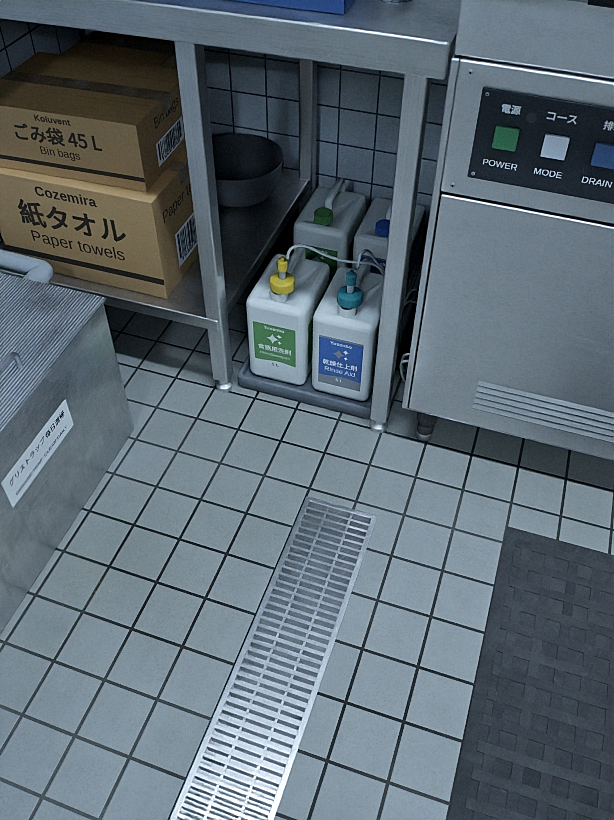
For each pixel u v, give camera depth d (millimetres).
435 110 1798
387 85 1794
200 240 1441
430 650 1318
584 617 1356
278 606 1376
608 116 1008
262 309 1590
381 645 1325
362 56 1053
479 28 992
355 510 1521
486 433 1660
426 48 1016
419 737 1216
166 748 1203
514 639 1326
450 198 1179
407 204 1237
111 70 1540
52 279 1676
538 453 1622
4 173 1529
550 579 1408
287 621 1370
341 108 1875
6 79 1514
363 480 1572
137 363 1808
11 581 1326
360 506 1527
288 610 1373
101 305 1391
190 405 1716
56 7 1154
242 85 1919
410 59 1034
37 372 1266
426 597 1388
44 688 1268
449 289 1302
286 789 1161
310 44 1065
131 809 1140
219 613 1366
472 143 1104
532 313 1279
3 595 1311
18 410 1222
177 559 1442
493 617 1358
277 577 1417
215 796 1162
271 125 1973
